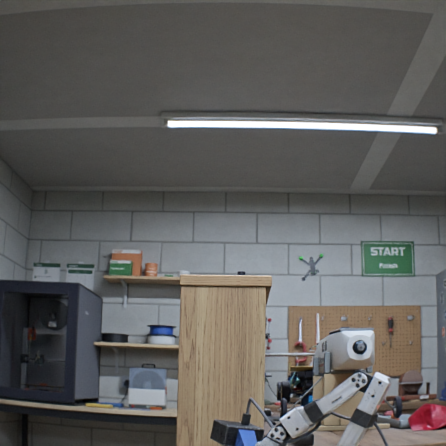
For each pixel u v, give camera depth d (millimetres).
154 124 3424
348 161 3899
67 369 3631
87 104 3177
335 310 4316
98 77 2887
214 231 4513
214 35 2518
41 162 4027
